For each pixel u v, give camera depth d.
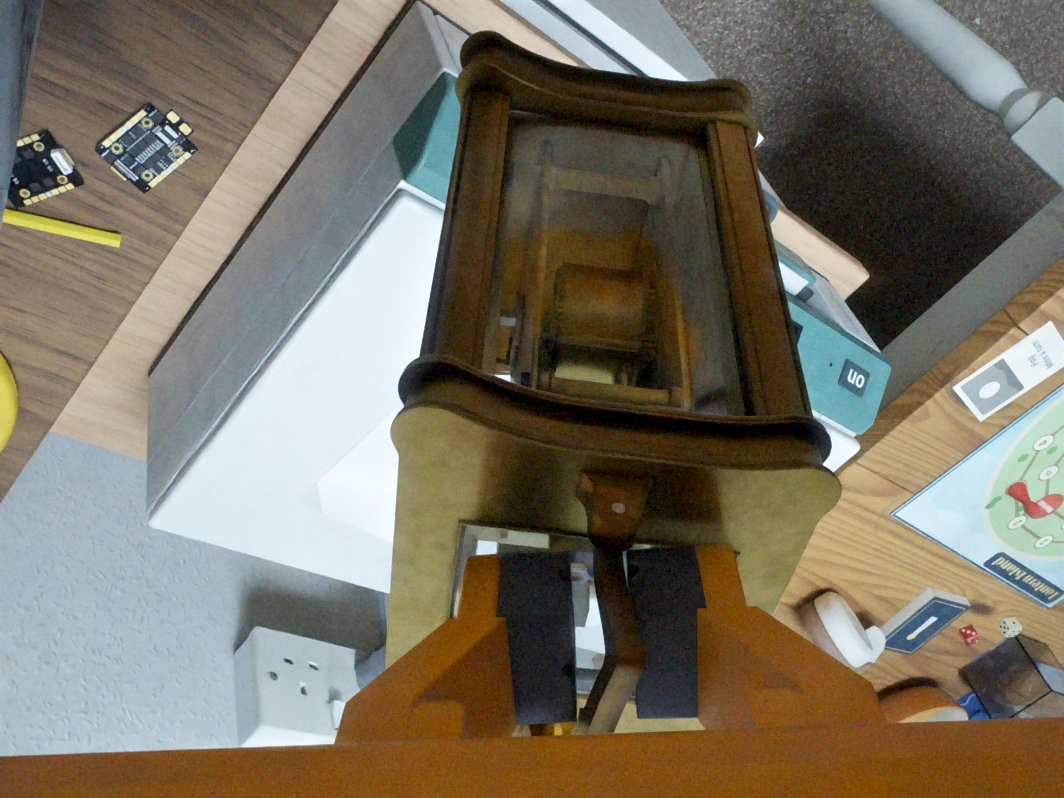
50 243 0.559
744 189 0.196
